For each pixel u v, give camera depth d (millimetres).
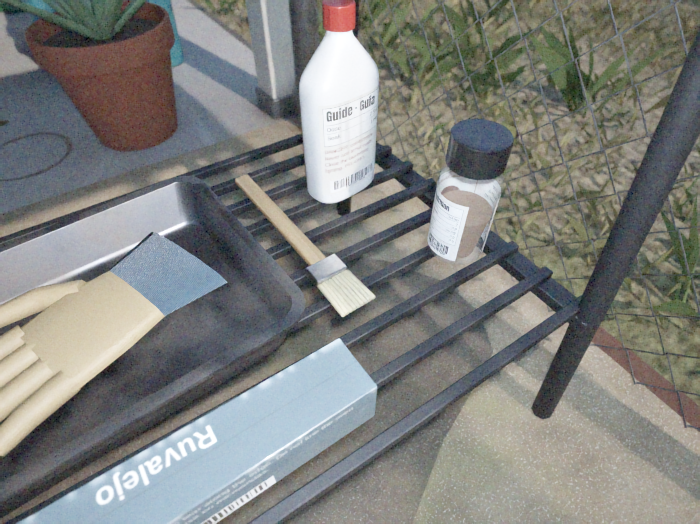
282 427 304
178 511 268
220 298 442
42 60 827
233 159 611
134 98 910
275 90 1062
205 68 1307
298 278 464
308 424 306
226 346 404
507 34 1520
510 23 1532
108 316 393
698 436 565
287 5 949
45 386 350
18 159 988
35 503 509
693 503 511
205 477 281
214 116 1115
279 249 493
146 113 952
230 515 503
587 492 520
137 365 390
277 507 316
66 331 383
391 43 1379
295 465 328
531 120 1104
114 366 389
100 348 375
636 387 612
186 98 1180
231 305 436
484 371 391
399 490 522
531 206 875
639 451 552
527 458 547
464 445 558
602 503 512
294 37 909
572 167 943
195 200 494
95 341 378
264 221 524
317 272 451
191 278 433
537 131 1055
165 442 296
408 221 525
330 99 443
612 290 402
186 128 1076
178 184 486
